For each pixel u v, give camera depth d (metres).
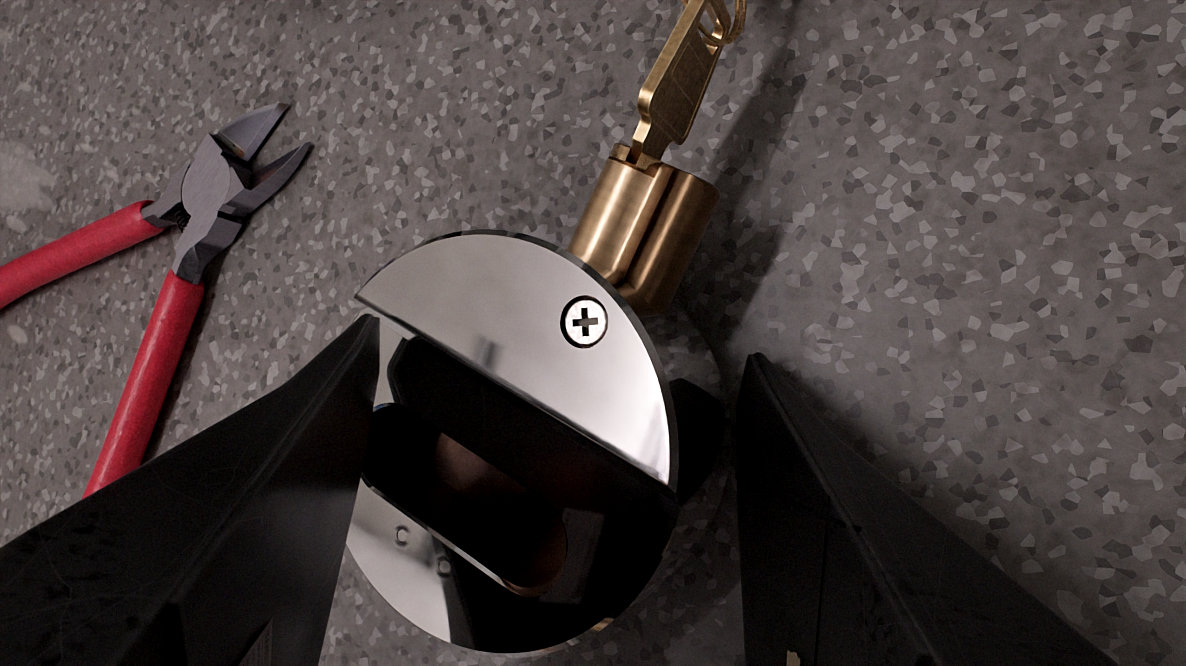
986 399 0.133
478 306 0.129
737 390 0.150
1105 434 0.125
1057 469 0.127
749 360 0.140
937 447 0.135
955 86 0.141
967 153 0.139
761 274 0.151
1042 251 0.132
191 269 0.206
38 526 0.078
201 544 0.079
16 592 0.071
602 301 0.120
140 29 0.238
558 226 0.171
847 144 0.147
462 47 0.187
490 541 0.143
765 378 0.132
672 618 0.150
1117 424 0.125
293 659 0.109
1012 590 0.089
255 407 0.103
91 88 0.245
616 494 0.123
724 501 0.149
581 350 0.121
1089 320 0.128
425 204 0.186
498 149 0.180
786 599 0.114
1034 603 0.087
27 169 0.253
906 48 0.145
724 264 0.154
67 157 0.246
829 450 0.112
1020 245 0.134
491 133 0.181
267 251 0.205
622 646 0.154
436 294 0.133
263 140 0.211
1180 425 0.121
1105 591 0.123
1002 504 0.130
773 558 0.120
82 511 0.081
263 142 0.211
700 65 0.135
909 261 0.140
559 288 0.123
